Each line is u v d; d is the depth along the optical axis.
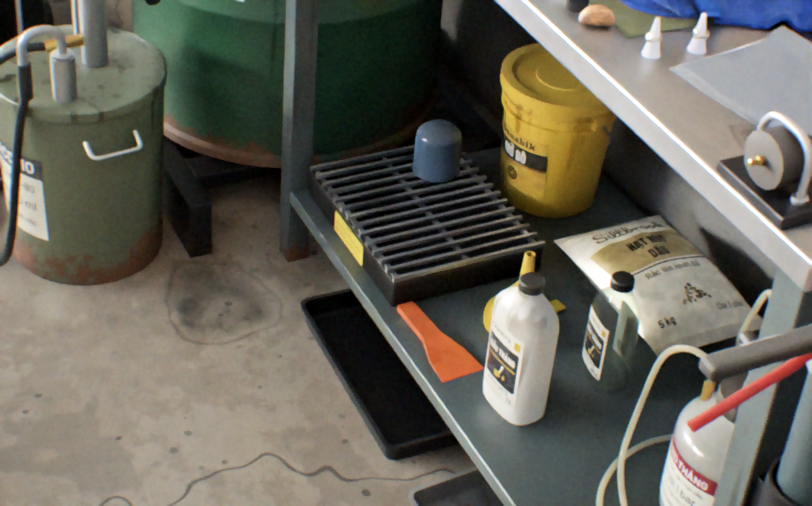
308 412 2.334
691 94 1.534
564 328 2.303
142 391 2.344
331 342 2.465
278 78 2.560
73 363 2.383
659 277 2.269
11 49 2.361
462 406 2.146
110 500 2.159
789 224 1.355
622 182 2.677
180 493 2.180
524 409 2.103
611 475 2.059
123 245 2.519
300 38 2.370
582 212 2.552
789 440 1.409
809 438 1.376
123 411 2.305
